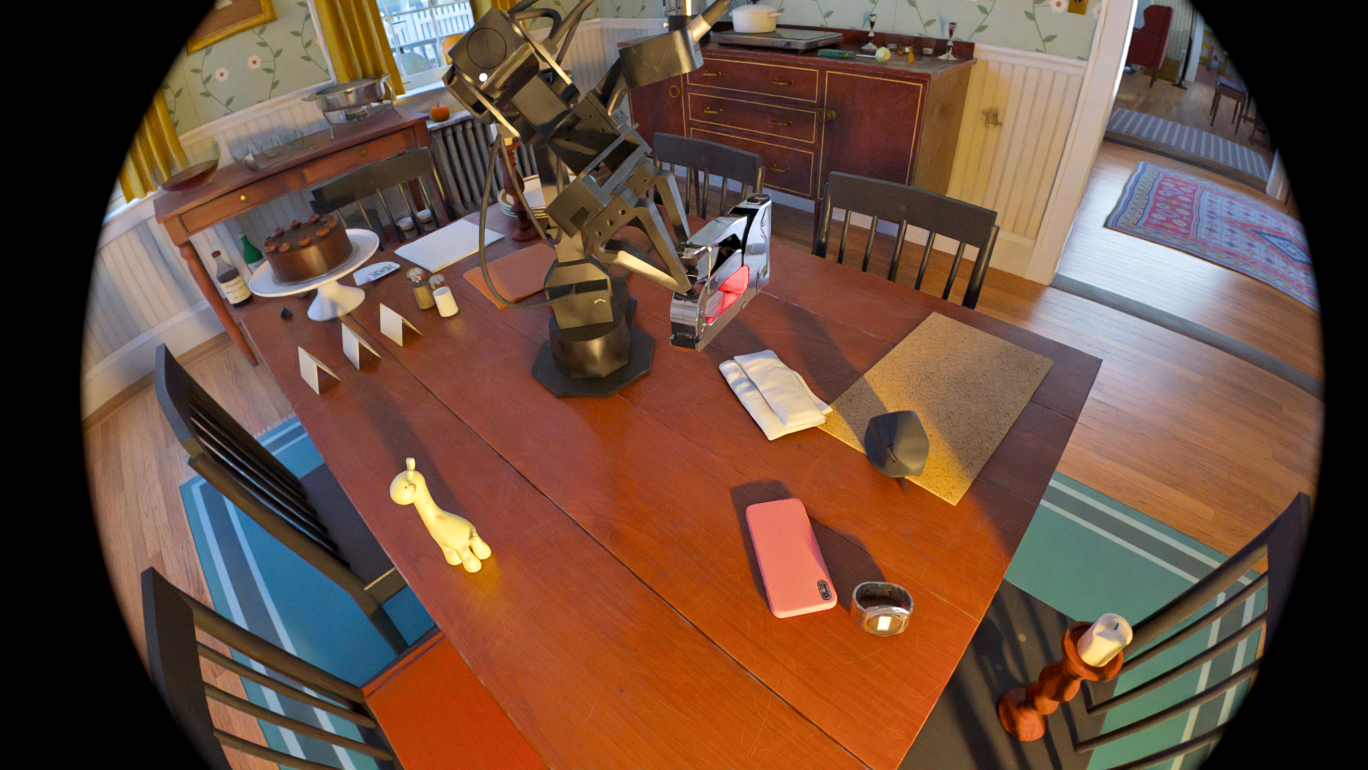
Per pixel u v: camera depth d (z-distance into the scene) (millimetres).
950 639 541
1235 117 5344
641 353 926
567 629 574
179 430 648
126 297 2117
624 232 1319
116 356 2156
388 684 797
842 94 2148
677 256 399
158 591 471
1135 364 1985
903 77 1947
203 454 652
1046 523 1477
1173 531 1413
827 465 729
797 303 1037
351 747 646
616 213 362
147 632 423
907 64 1990
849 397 825
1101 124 1947
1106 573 1342
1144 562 1352
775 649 547
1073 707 719
